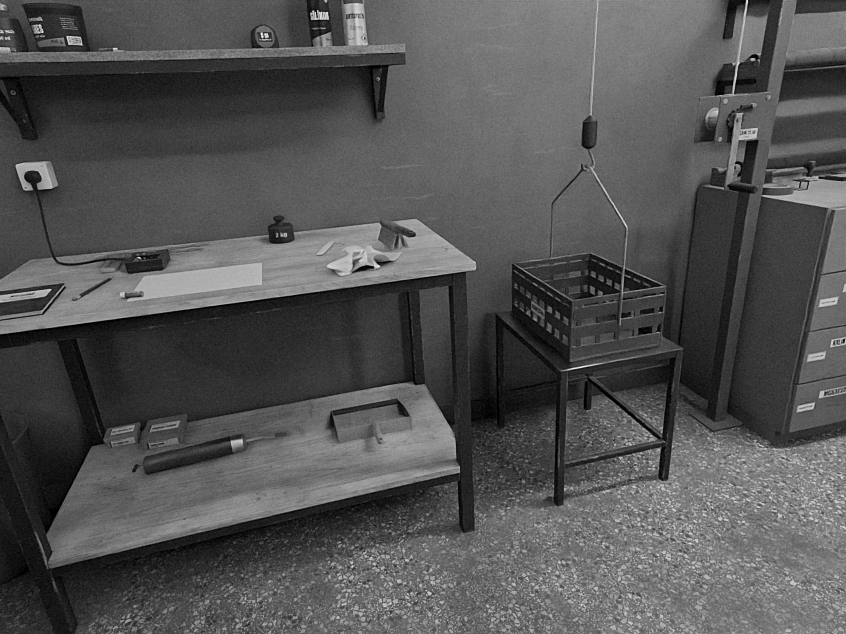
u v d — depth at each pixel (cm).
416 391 212.3
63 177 169.5
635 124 212.8
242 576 167.0
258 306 135.7
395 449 178.3
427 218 203.4
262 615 154.2
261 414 203.3
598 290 210.9
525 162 206.2
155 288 138.9
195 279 144.3
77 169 169.7
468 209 206.4
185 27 164.9
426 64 185.6
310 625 150.3
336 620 151.2
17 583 171.2
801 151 236.8
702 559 163.7
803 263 188.4
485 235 211.7
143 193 176.4
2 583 171.3
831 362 198.5
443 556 169.3
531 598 154.0
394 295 210.1
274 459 177.2
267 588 162.4
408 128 190.9
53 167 168.0
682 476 197.5
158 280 145.2
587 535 174.1
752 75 200.7
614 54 201.5
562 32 194.0
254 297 132.6
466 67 189.3
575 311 167.0
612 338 185.4
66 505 163.3
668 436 188.9
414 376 216.5
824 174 229.4
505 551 169.8
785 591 153.0
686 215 232.6
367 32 177.8
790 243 191.9
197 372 200.0
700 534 172.5
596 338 172.6
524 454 213.6
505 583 159.0
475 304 220.5
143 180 175.2
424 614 151.2
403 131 190.8
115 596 163.8
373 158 191.2
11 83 156.4
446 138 195.5
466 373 157.7
